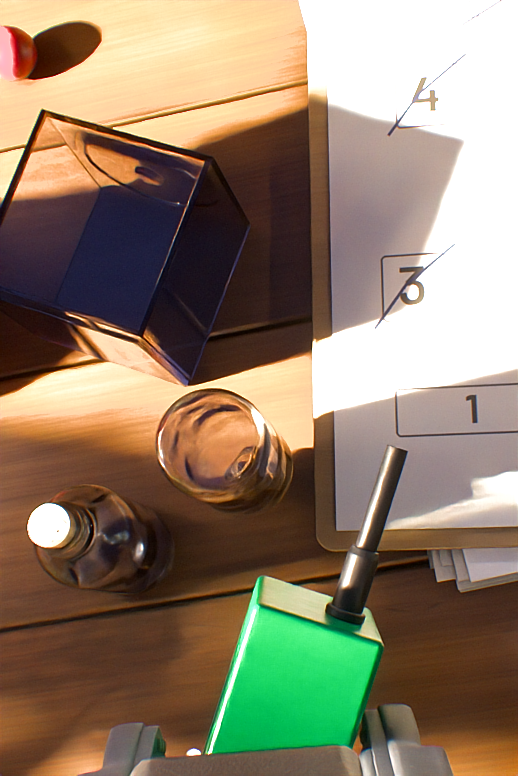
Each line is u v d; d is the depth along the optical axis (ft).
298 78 1.778
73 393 1.734
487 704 1.530
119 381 1.724
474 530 1.536
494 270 1.603
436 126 1.665
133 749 0.778
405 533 1.552
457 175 1.643
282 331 1.694
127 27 1.852
